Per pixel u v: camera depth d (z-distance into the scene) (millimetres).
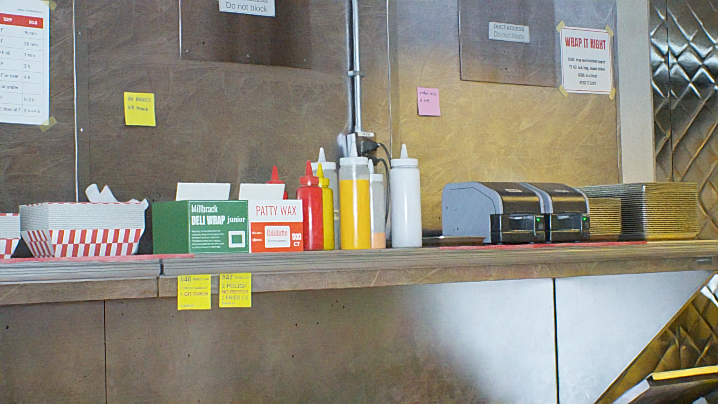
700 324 4569
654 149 4465
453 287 3880
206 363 3354
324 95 3263
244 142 3112
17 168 2763
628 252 3371
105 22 2905
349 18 3324
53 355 3101
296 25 3217
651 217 3479
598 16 3896
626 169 4374
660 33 4518
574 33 3826
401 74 3419
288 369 3506
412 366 3767
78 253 2515
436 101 3487
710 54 4682
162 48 2990
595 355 3991
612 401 4275
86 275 2446
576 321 4057
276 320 3491
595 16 3888
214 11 3075
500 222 3148
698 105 4625
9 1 2769
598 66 3883
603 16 3909
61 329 3116
